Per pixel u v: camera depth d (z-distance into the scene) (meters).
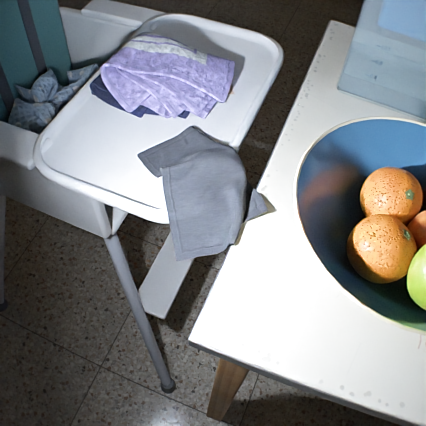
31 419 0.997
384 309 0.391
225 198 0.503
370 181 0.459
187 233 0.503
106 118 0.592
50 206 0.670
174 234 0.502
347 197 0.489
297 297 0.443
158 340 1.141
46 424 0.994
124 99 0.587
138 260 1.274
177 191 0.505
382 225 0.405
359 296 0.395
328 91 0.633
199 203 0.495
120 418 1.019
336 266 0.421
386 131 0.488
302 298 0.442
